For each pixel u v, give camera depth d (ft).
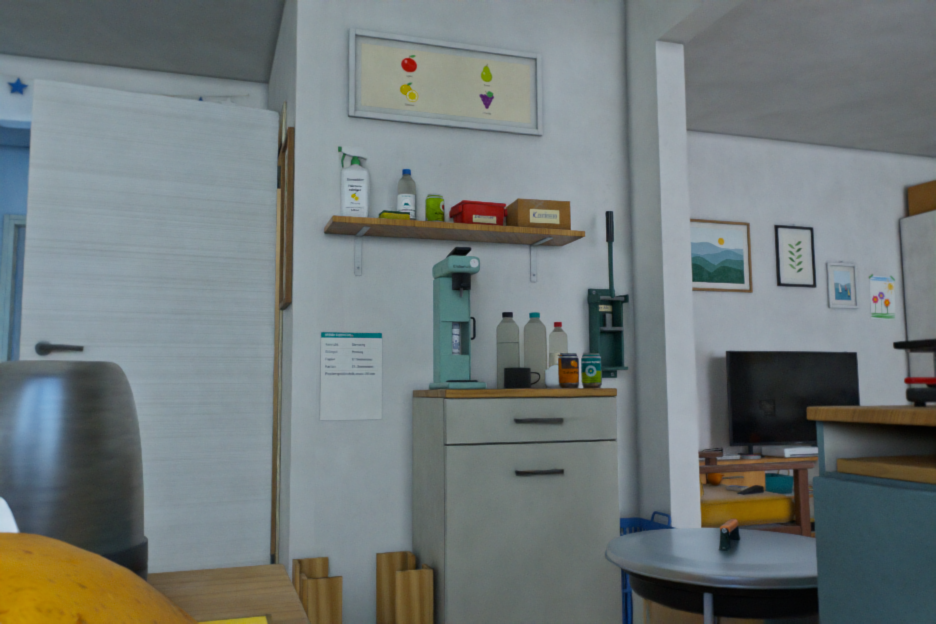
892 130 16.461
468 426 7.815
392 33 9.432
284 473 9.189
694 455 9.323
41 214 8.953
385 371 8.994
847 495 4.678
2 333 16.624
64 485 1.423
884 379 17.325
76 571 0.323
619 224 10.144
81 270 9.066
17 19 11.292
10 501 1.393
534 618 7.830
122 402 1.547
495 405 7.926
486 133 9.686
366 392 8.895
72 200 9.099
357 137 9.168
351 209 8.641
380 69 9.308
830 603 4.783
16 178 17.039
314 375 8.740
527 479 7.954
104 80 12.880
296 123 8.959
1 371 1.474
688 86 13.983
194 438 9.392
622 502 9.763
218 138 9.848
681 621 5.624
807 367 15.808
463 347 8.861
